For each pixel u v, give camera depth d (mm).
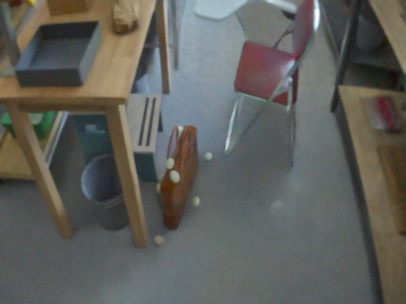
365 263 1779
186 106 2477
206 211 1991
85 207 2006
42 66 1260
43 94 1175
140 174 2067
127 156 1412
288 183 2095
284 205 2007
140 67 2393
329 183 2090
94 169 1884
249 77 1878
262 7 3270
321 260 1803
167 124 2379
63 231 1834
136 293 1716
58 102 1183
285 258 1818
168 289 1730
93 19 1450
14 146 2076
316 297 1687
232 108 2463
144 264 1807
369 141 1985
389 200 1743
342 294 1688
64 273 1766
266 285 1736
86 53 1194
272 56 1994
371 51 2503
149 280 1757
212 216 1972
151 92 2567
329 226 1920
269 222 1945
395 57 2524
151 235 1905
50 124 2179
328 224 1928
